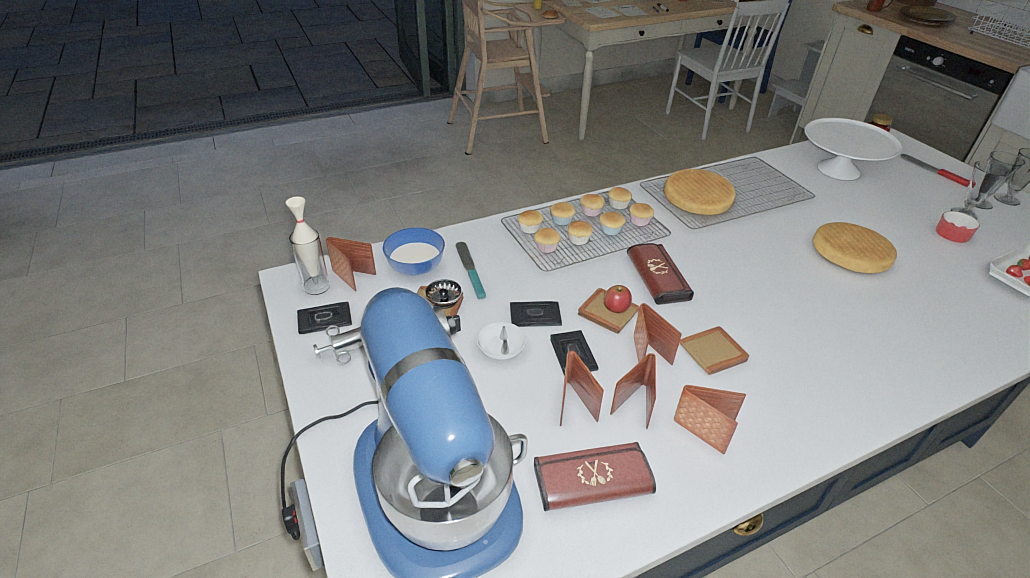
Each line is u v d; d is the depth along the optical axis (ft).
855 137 6.114
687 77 15.716
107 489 6.546
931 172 6.319
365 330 2.850
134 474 6.693
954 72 9.797
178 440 7.047
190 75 15.482
